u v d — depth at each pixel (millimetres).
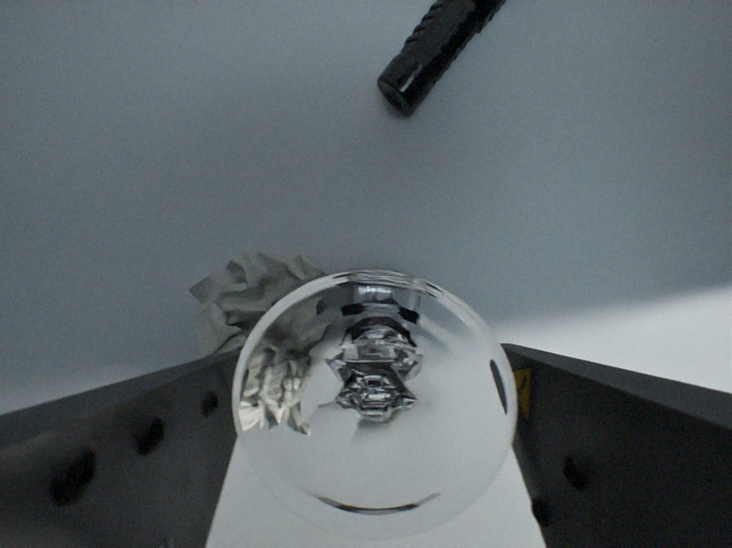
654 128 232
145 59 246
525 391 81
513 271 252
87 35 246
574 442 62
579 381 60
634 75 228
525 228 247
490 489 279
